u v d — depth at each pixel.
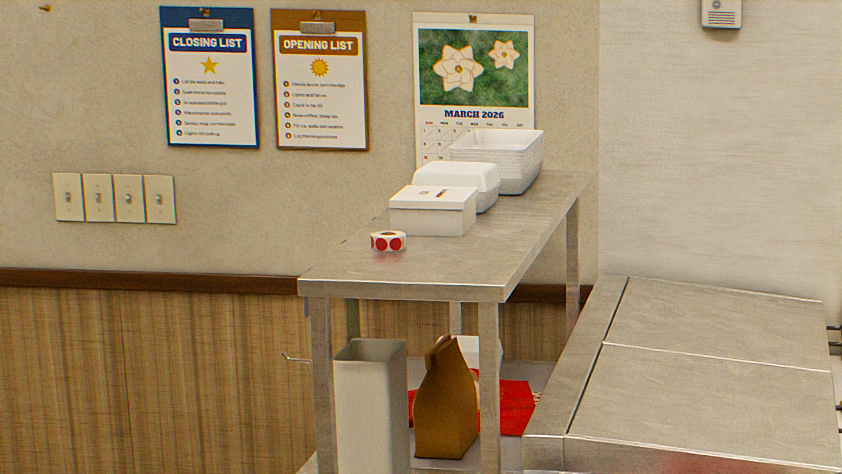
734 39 3.669
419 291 2.521
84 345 3.894
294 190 3.780
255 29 3.667
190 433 3.961
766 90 3.704
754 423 2.858
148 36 3.673
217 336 3.886
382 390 2.744
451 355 3.079
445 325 3.874
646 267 3.832
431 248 2.761
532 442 2.658
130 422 3.957
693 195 3.779
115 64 3.692
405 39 3.673
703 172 3.762
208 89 3.702
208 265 3.836
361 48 3.674
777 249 3.816
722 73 3.693
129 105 3.721
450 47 3.674
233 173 3.769
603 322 3.381
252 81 3.696
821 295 3.849
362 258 2.668
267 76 3.700
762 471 2.671
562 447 2.661
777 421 2.886
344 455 2.780
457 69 3.689
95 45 3.679
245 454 3.977
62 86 3.708
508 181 3.256
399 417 2.843
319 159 3.758
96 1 3.649
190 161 3.760
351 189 3.779
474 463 3.036
